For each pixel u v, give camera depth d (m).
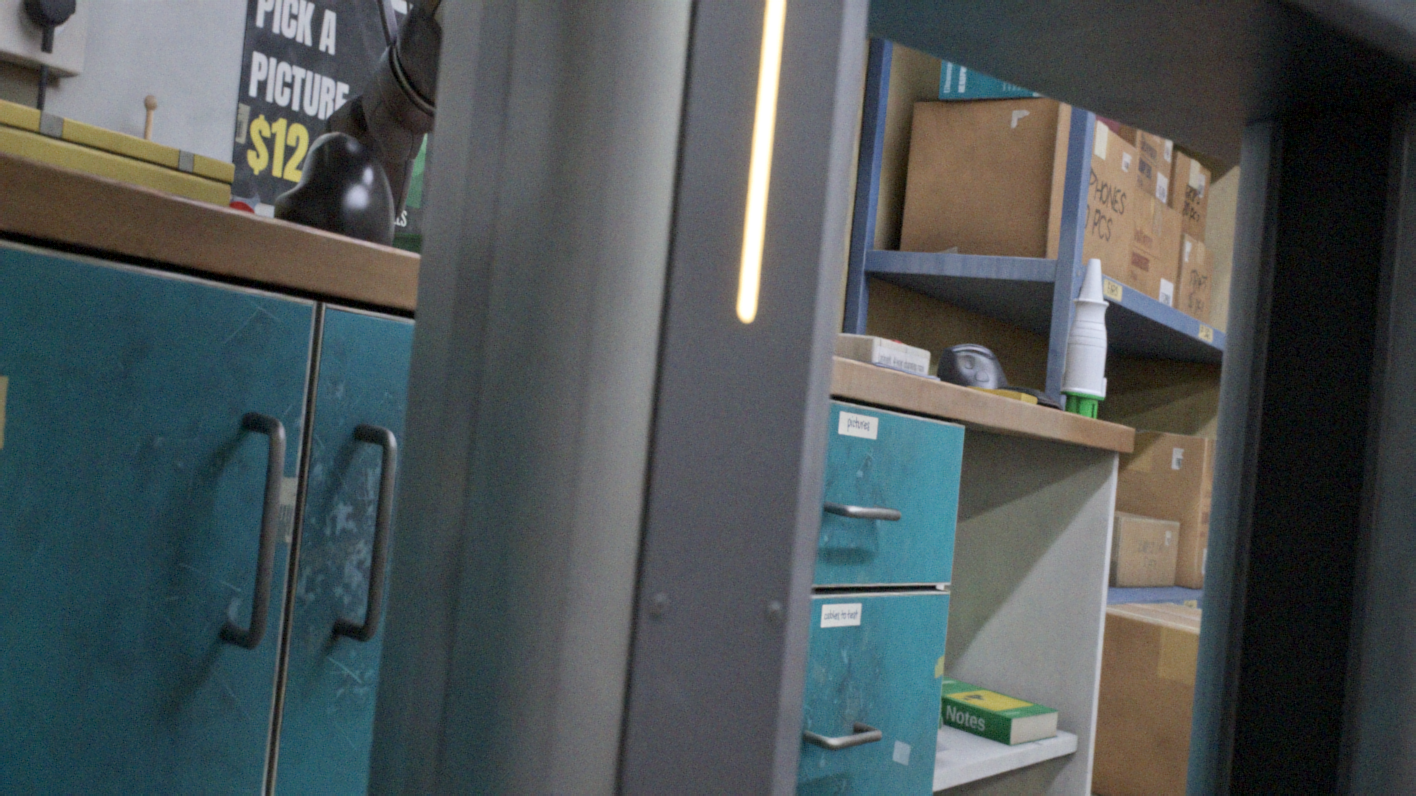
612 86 0.276
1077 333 1.896
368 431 0.814
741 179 0.282
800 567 0.299
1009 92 2.220
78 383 0.682
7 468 0.656
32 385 0.663
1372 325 0.485
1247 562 0.520
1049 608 1.970
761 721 0.289
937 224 2.290
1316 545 0.496
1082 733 1.925
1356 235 0.494
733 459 0.283
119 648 0.708
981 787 2.015
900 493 1.386
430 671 0.315
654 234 0.275
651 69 0.275
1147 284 2.592
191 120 1.306
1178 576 2.865
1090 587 1.934
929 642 1.458
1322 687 0.489
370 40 1.465
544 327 0.281
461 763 0.294
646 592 0.273
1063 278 2.077
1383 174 0.487
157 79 1.276
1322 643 0.490
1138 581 2.659
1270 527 0.513
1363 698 0.475
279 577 0.785
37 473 0.668
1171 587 2.808
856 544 1.320
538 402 0.280
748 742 0.288
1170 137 0.580
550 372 0.279
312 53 1.407
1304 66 0.459
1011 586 2.009
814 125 0.292
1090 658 1.926
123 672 0.711
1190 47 0.457
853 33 0.303
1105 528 1.926
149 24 1.266
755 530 0.287
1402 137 0.481
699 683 0.280
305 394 0.791
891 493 1.370
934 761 1.485
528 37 0.300
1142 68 0.489
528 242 0.289
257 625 0.737
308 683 0.806
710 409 0.280
